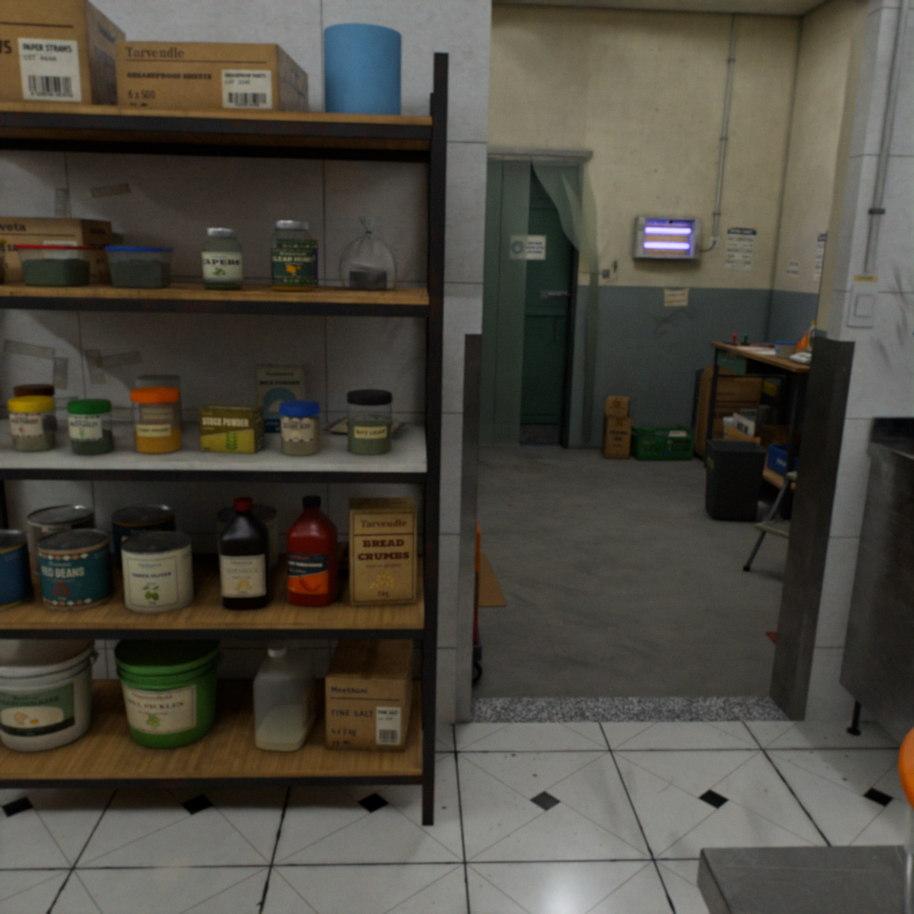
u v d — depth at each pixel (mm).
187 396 2274
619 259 5935
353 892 1866
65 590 1959
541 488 5155
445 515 2391
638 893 1883
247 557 1964
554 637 3140
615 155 5767
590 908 1837
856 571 2471
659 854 2008
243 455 1914
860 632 2445
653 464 5826
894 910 678
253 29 2069
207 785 2032
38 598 2038
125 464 1836
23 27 1697
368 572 2018
